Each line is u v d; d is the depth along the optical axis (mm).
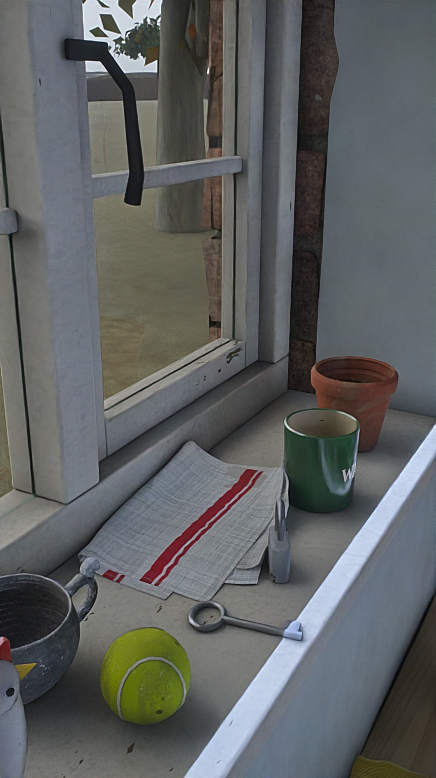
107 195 765
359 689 861
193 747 537
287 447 831
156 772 517
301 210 1097
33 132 618
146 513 813
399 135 997
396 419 1077
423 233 1020
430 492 1056
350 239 1072
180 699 541
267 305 1101
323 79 1019
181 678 538
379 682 951
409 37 954
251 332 1095
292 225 1094
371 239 1057
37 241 652
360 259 1072
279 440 1010
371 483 901
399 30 957
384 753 919
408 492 882
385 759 910
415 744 931
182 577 719
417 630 1146
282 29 968
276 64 986
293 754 682
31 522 711
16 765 422
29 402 718
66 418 714
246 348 1091
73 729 552
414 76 966
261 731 560
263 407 1118
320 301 1120
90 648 632
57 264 665
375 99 998
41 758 528
